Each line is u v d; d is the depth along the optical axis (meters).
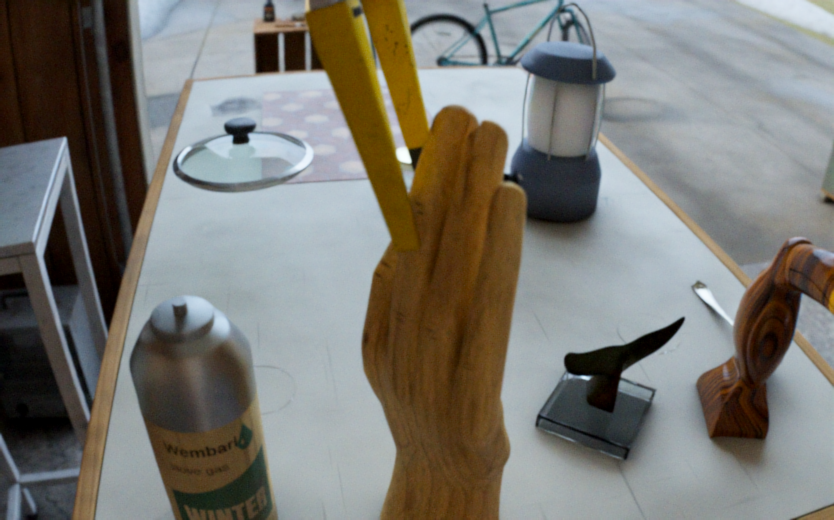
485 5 3.487
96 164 1.646
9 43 1.428
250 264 0.750
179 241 0.786
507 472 0.516
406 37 0.347
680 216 0.886
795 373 0.616
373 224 0.834
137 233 0.797
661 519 0.474
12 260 0.743
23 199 0.829
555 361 0.631
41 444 1.563
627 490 0.499
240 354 0.356
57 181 0.927
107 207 1.713
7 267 0.744
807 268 0.426
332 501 0.486
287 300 0.696
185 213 0.843
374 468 0.515
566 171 0.822
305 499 0.485
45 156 0.950
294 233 0.810
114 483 0.480
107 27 1.475
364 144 0.298
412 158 0.374
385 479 0.506
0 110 1.507
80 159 1.628
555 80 0.764
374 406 0.574
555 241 0.817
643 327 0.678
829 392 0.591
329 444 0.534
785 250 0.465
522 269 0.762
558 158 0.823
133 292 0.695
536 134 0.826
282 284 0.720
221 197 0.882
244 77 1.326
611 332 0.670
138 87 1.582
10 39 1.425
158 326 0.338
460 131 0.318
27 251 0.744
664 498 0.491
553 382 0.606
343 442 0.537
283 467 0.511
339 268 0.750
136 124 1.618
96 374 1.682
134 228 1.761
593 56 0.746
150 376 0.336
